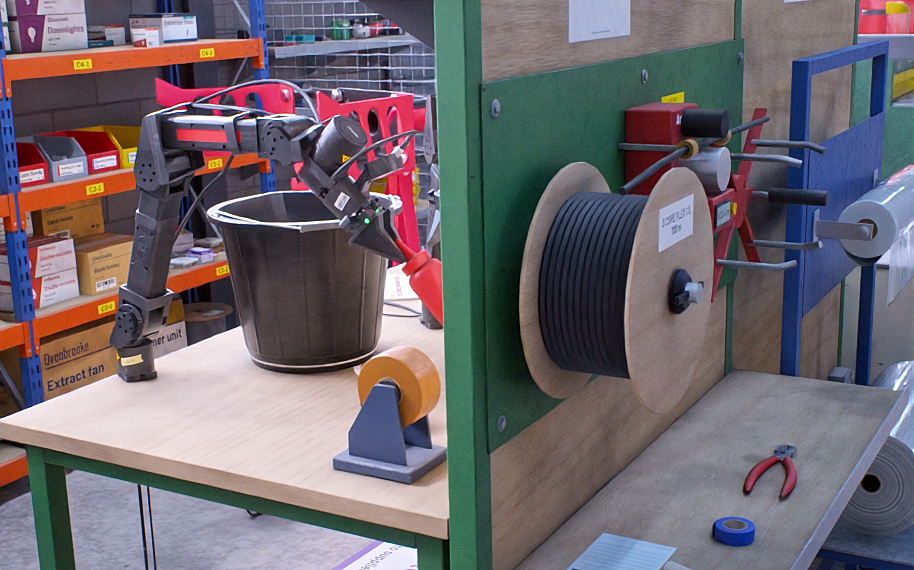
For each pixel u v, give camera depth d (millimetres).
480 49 1363
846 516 2456
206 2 4973
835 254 2513
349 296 2035
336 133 1748
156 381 2050
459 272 1402
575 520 1711
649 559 1587
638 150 1744
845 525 2461
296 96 4226
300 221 2255
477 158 1381
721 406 2149
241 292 2060
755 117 2150
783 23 2437
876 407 2122
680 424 2068
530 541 1614
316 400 1932
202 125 1864
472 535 1476
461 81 1345
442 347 2196
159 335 4574
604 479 1826
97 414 1897
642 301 1395
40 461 1881
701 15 2004
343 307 2035
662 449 1960
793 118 2214
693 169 1735
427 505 1530
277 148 1794
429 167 7130
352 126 1781
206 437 1785
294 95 4219
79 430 1829
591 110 1639
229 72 5288
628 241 1414
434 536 1506
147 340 2077
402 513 1522
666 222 1438
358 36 5682
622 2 1707
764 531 1660
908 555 2350
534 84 1482
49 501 1895
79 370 4086
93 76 4617
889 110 6455
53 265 4013
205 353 2201
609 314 1416
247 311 2065
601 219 1451
